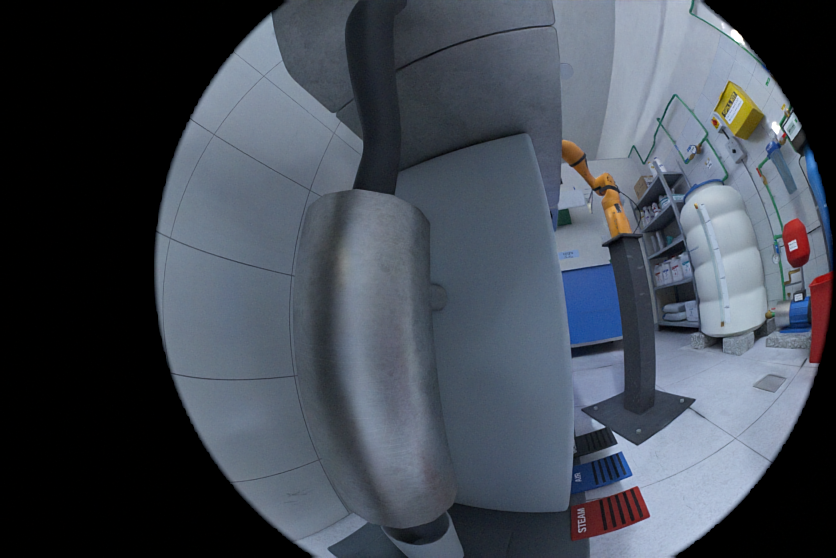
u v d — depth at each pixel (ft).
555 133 1.220
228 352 0.345
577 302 5.747
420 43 0.517
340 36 0.303
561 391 0.845
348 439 0.292
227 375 0.284
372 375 0.377
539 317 0.950
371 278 0.435
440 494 0.361
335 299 0.376
